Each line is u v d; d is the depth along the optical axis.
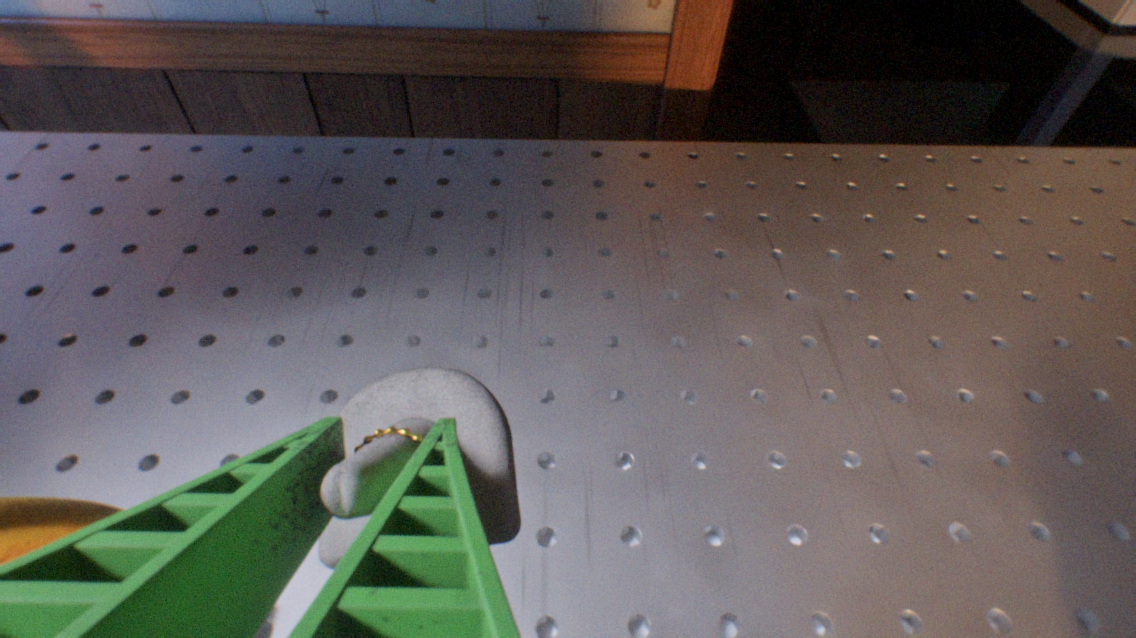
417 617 0.072
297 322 0.469
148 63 0.753
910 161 0.642
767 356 0.462
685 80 0.773
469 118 0.827
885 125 1.960
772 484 0.392
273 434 0.405
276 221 0.547
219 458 0.392
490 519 0.149
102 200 0.559
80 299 0.478
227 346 0.452
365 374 0.439
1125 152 0.667
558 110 0.824
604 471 0.394
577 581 0.348
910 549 0.366
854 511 0.381
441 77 0.782
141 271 0.501
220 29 0.722
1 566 0.079
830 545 0.367
